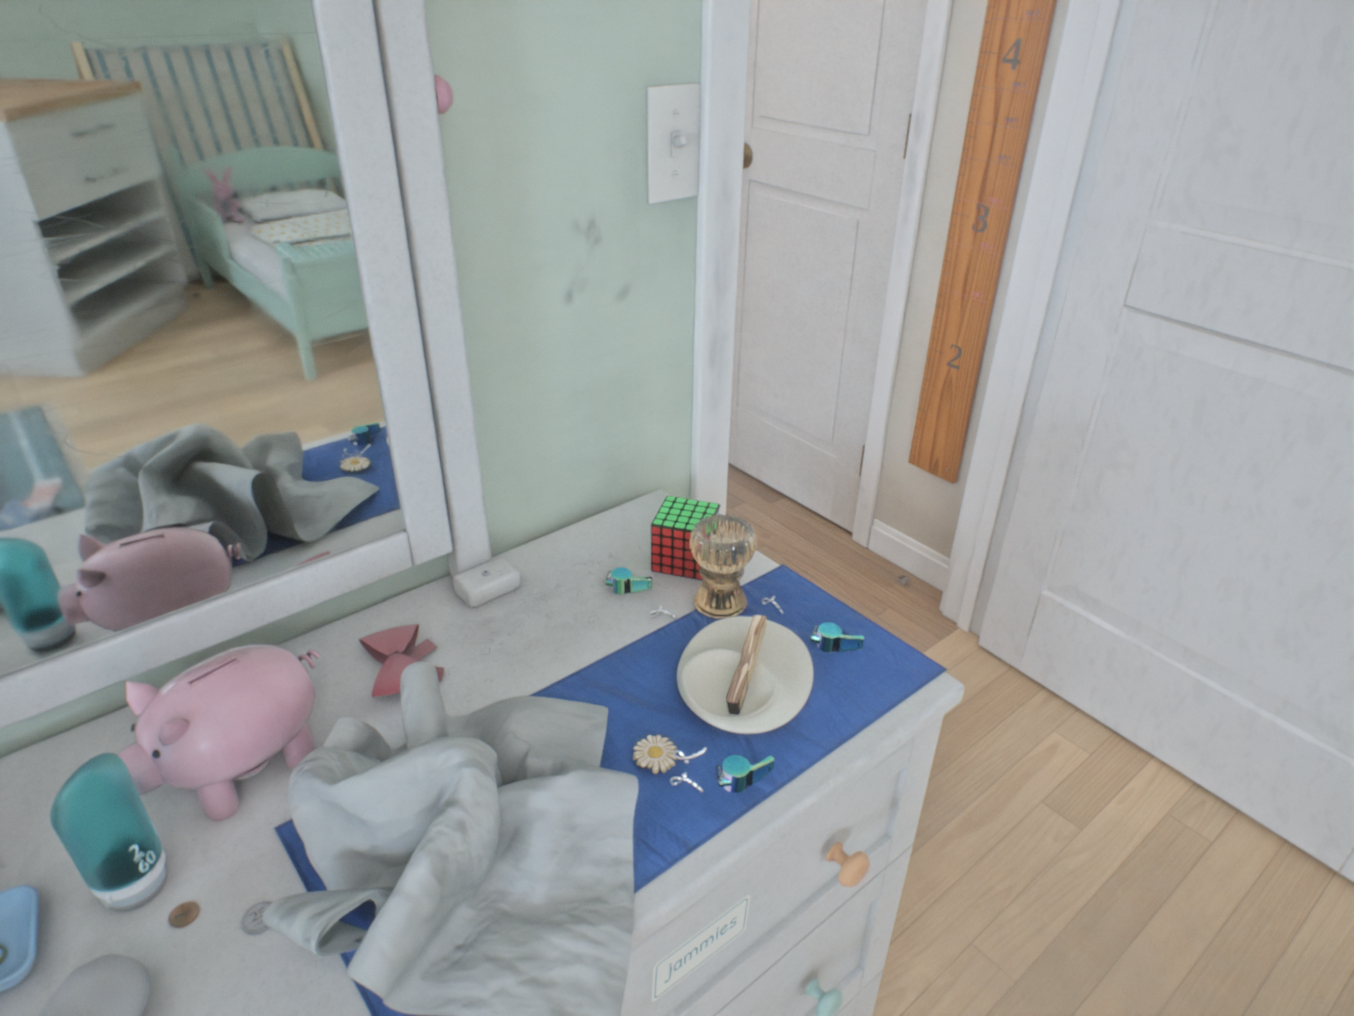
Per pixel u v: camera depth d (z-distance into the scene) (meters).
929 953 1.425
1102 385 1.616
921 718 0.778
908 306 2.053
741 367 2.591
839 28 1.953
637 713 0.774
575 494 1.048
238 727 0.646
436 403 0.816
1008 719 1.868
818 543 2.423
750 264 2.420
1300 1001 1.367
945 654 2.041
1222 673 1.607
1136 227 1.479
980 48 1.704
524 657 0.836
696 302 1.038
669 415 1.095
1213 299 1.419
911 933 1.454
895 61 1.872
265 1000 0.559
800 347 2.370
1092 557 1.743
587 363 0.978
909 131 1.886
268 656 0.685
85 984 0.521
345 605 0.906
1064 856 1.583
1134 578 1.685
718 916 0.712
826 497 2.483
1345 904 1.509
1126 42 1.439
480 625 0.875
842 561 2.352
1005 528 1.938
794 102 2.116
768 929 0.790
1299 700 1.510
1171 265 1.453
